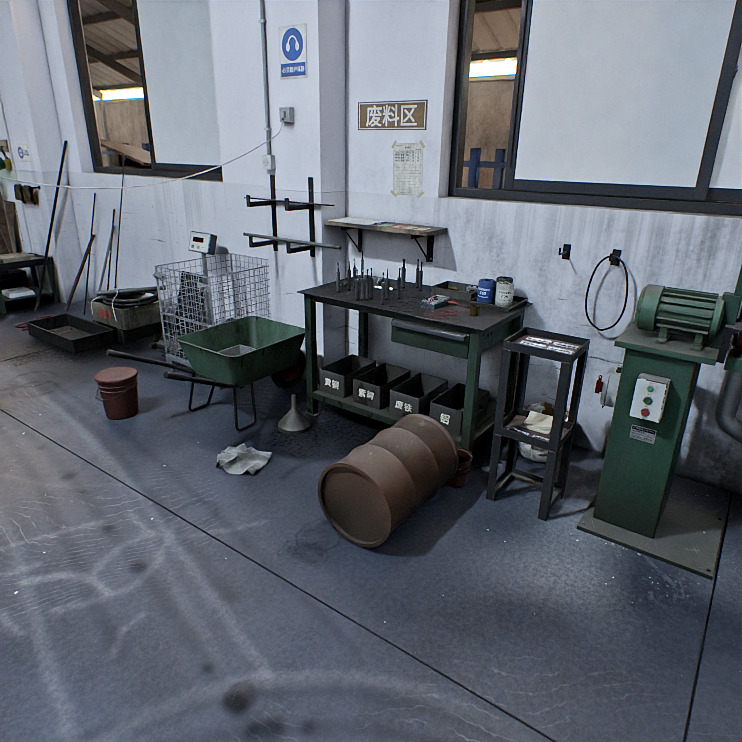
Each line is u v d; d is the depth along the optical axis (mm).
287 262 3811
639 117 2686
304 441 3206
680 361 2139
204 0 4076
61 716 1639
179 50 4373
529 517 2574
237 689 1730
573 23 2734
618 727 1637
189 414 3503
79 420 3401
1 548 2314
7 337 4832
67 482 2774
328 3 3160
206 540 2384
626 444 2356
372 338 3885
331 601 2074
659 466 2301
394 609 2043
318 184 3459
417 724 1635
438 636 1933
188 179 4620
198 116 4462
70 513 2541
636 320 2249
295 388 3913
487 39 4827
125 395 3372
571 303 2998
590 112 2803
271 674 1782
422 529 2479
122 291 4840
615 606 2076
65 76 5137
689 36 2484
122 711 1656
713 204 2595
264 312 4385
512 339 2490
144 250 5199
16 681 1743
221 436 3244
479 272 3263
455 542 2400
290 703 1690
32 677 1757
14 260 5510
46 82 5263
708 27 2436
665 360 2169
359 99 3399
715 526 2504
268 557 2291
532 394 3289
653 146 2686
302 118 3385
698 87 2518
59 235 5673
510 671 1808
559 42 2794
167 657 1834
